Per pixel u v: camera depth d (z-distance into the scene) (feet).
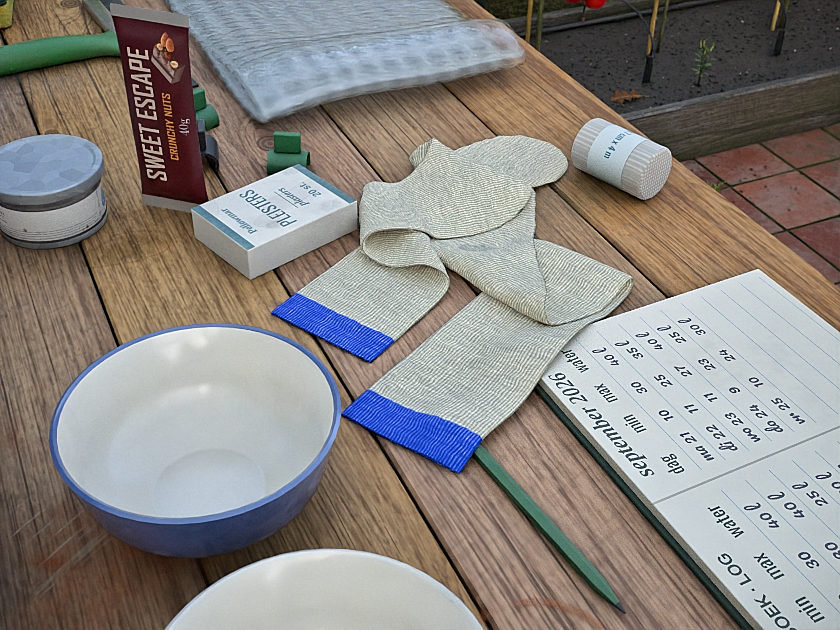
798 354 2.240
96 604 1.759
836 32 9.711
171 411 2.023
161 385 2.013
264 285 2.457
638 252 2.588
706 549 1.826
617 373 2.182
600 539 1.885
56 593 1.774
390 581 1.578
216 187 2.790
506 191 2.701
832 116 9.130
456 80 3.309
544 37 9.488
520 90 3.262
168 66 2.405
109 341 2.289
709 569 1.796
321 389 1.910
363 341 2.290
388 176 2.849
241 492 1.927
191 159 2.556
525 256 2.481
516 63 3.412
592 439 2.042
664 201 2.774
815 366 2.210
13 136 2.983
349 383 2.197
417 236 2.532
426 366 2.229
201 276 2.480
